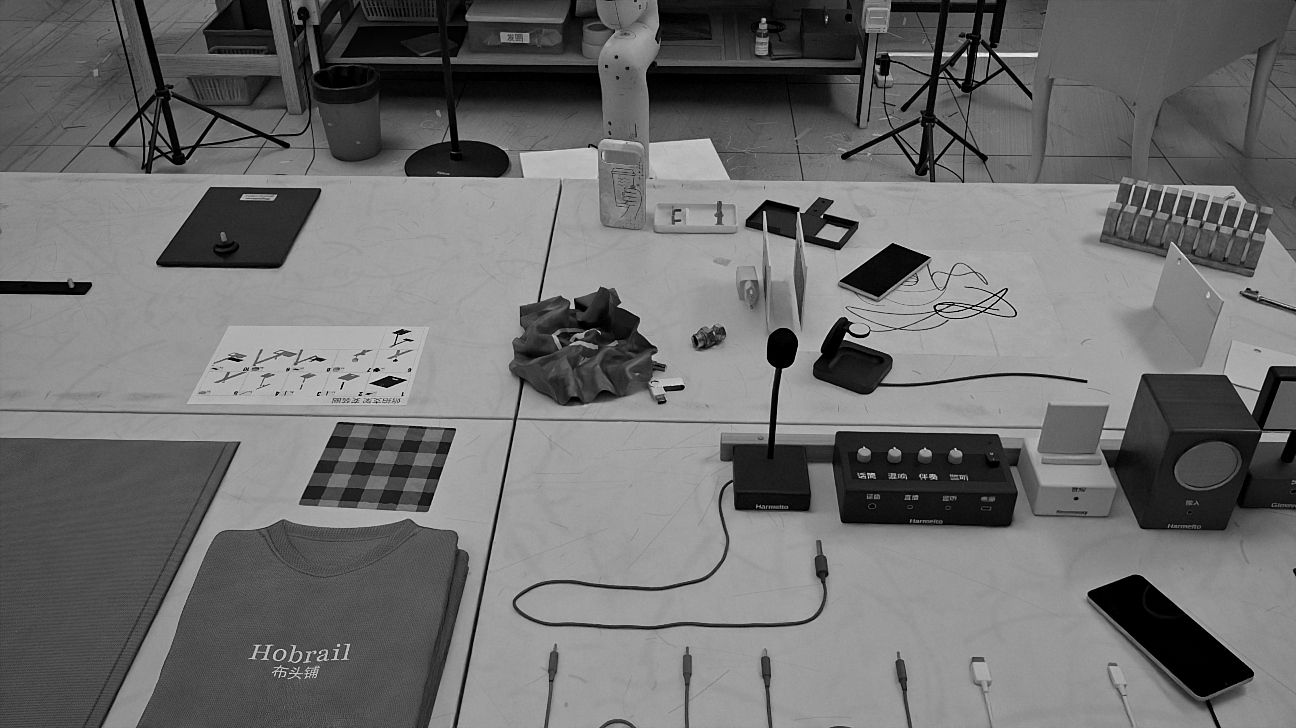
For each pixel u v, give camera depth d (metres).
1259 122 3.831
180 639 1.209
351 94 3.750
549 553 1.362
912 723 1.168
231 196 2.062
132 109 4.267
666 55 4.080
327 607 1.250
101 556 1.355
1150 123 3.297
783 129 4.104
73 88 4.428
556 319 1.676
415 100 4.325
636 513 1.416
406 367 1.661
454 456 1.504
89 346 1.708
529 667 1.227
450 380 1.637
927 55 4.655
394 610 1.246
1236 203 1.921
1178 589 1.312
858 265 1.883
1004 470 1.394
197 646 1.203
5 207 2.056
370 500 1.436
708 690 1.202
